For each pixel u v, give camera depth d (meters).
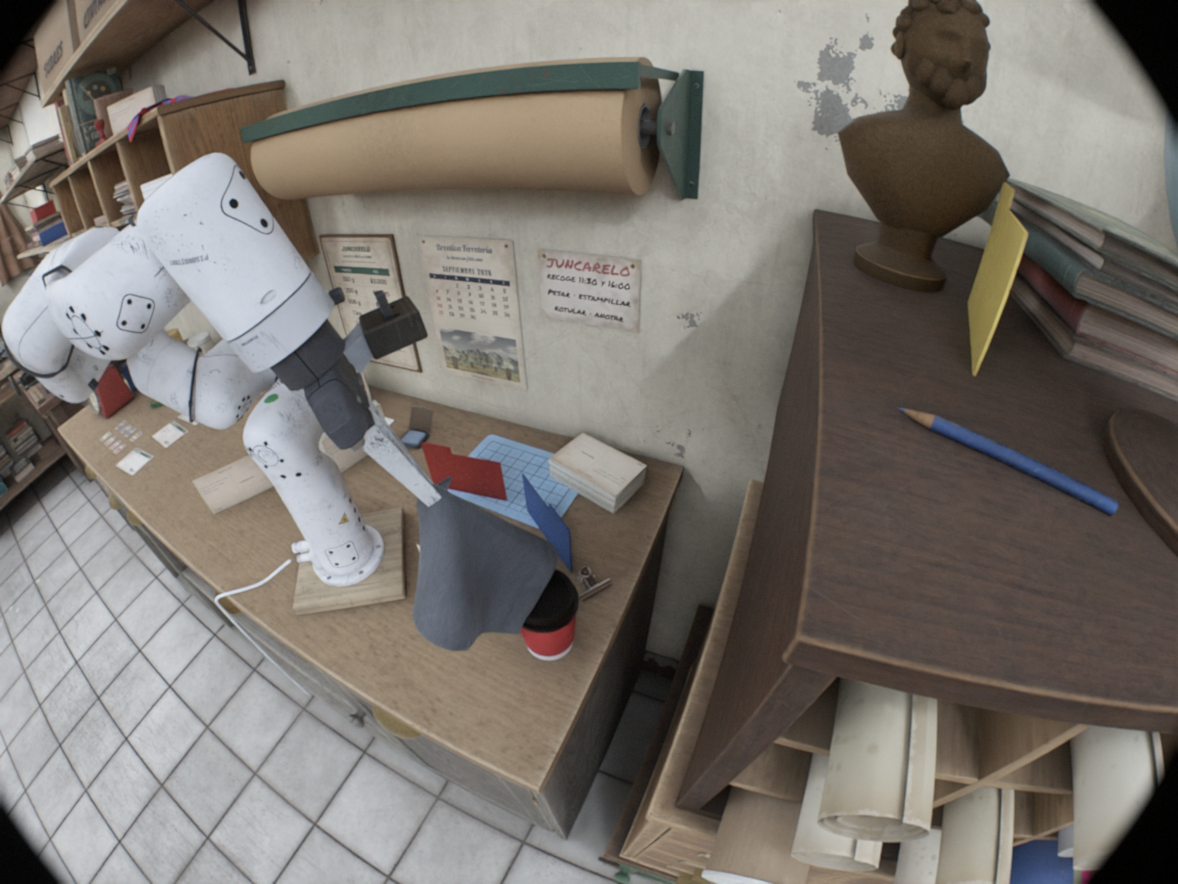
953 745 0.176
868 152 0.296
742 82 0.498
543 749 0.529
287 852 0.988
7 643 1.321
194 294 0.237
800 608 0.137
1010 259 0.204
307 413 0.566
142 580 1.720
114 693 1.283
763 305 0.671
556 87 0.424
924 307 0.313
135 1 0.466
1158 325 0.198
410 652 0.633
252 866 0.932
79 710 1.189
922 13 0.221
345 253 0.939
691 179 0.602
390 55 0.637
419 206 0.806
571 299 0.799
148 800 1.009
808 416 0.298
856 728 0.164
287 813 1.082
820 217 0.515
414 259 0.885
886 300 0.319
